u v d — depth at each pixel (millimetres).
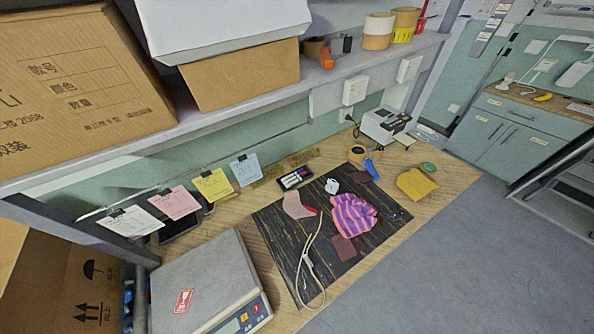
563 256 1342
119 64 327
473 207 1634
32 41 269
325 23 726
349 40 656
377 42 684
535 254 1360
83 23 281
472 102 1917
